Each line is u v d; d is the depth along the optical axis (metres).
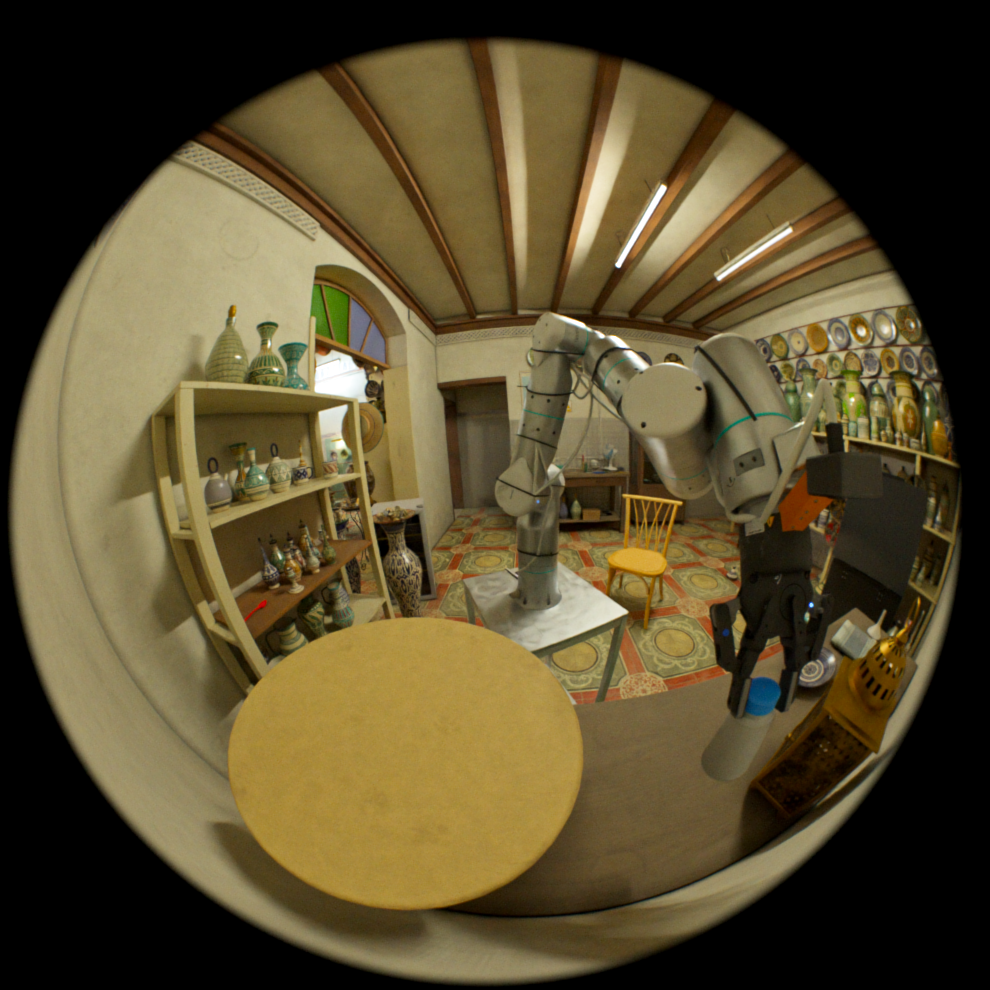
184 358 0.495
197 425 0.639
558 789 0.076
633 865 0.100
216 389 0.506
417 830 0.057
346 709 0.122
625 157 0.513
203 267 0.378
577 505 3.625
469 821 0.063
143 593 0.382
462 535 4.010
